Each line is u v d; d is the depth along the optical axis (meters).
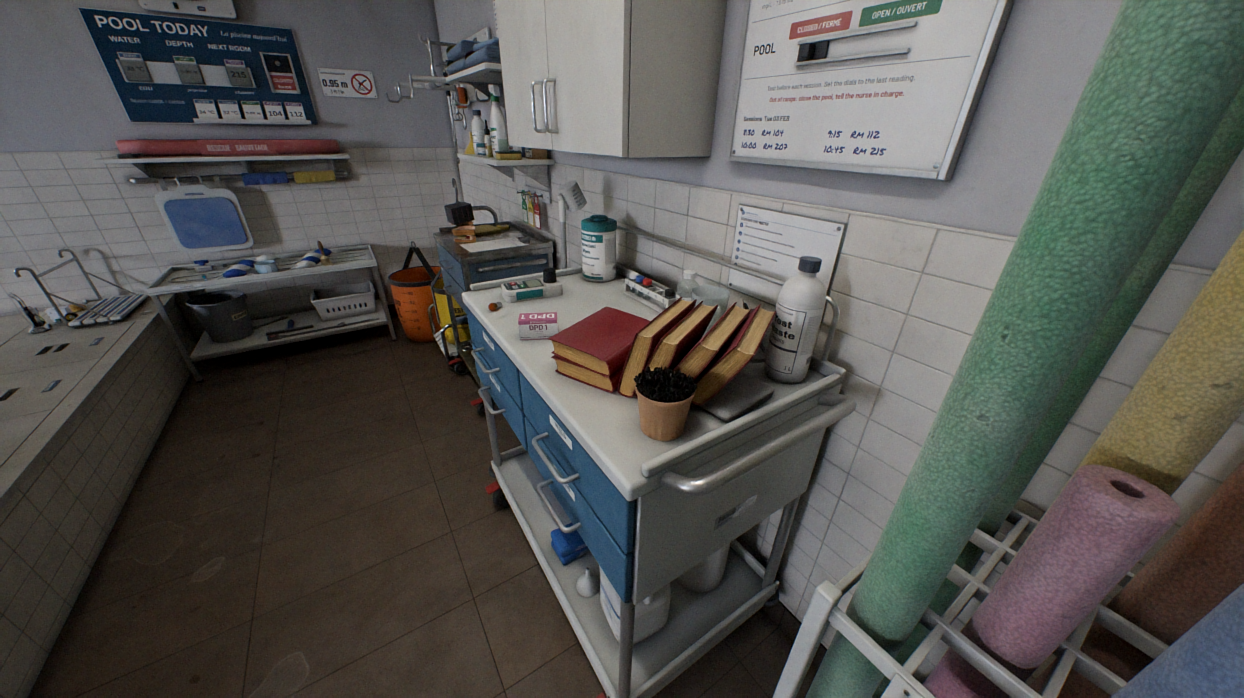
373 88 2.684
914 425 0.789
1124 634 0.492
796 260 0.912
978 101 0.604
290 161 2.606
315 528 1.554
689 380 0.668
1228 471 0.492
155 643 1.196
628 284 1.273
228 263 2.617
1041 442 0.538
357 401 2.280
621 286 1.353
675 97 0.933
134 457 1.769
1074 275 0.277
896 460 0.836
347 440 1.995
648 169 1.274
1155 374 0.384
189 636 1.215
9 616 1.085
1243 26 0.209
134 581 1.358
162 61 2.164
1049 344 0.298
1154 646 0.472
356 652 1.189
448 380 2.486
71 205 2.192
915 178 0.694
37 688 1.091
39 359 1.810
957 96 0.609
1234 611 0.264
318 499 1.676
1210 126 0.230
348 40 2.532
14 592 1.116
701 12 0.885
